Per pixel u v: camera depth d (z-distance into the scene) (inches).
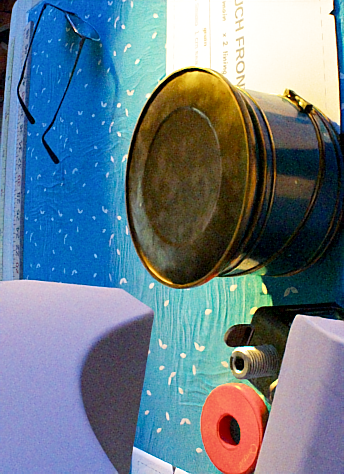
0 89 92.06
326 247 12.56
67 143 24.57
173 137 12.75
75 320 2.07
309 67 13.39
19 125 29.05
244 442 14.29
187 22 17.56
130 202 14.14
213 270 11.39
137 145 13.95
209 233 11.59
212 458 15.21
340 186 12.09
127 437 2.54
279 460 3.20
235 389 14.68
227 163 11.19
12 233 29.77
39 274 26.58
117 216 20.81
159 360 18.34
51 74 26.47
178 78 12.62
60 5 26.17
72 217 23.86
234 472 14.50
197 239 11.90
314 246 12.43
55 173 25.47
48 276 25.71
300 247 12.26
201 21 16.97
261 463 3.69
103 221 21.65
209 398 15.44
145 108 13.73
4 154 31.43
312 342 3.01
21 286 2.97
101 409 2.05
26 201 28.26
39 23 28.28
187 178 12.28
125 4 21.00
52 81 26.32
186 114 12.37
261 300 14.68
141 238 13.67
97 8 22.92
